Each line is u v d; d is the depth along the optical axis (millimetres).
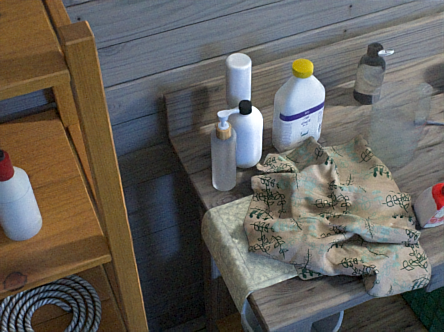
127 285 1247
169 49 1424
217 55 1489
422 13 1660
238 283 1307
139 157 1612
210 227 1392
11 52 888
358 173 1463
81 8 1275
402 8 1620
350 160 1491
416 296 2046
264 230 1340
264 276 1303
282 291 1286
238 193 1440
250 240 1349
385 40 1611
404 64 1701
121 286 1241
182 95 1472
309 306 1266
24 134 1347
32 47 894
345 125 1570
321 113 1470
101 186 1037
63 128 1359
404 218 1369
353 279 1303
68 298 1584
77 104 913
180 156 1511
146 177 1671
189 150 1521
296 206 1376
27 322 1544
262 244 1326
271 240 1324
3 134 1347
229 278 1341
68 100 1348
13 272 1140
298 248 1298
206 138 1545
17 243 1178
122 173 1627
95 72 884
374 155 1472
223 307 1973
